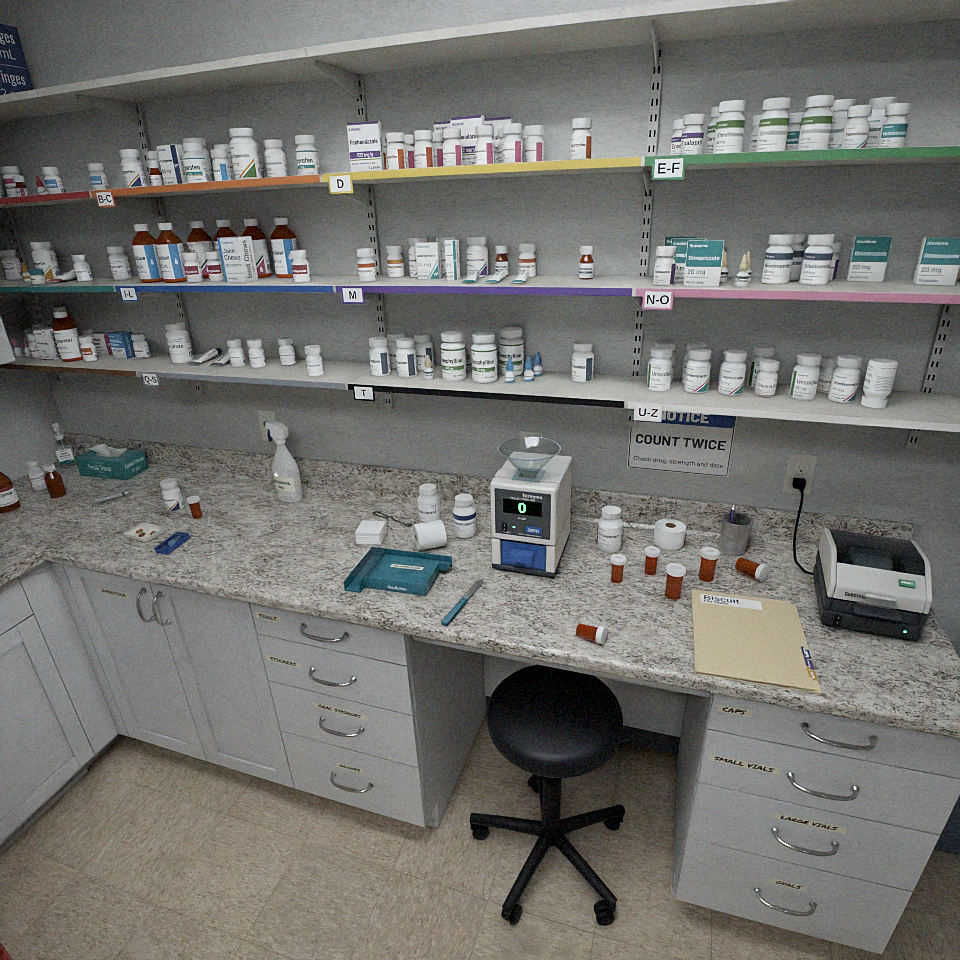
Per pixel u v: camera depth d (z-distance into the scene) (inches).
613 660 50.29
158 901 67.31
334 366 72.05
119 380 88.64
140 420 90.63
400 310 70.12
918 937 61.19
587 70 54.60
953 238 47.84
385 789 69.54
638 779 80.42
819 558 57.57
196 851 72.78
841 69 48.86
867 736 46.88
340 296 71.78
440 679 69.90
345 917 65.47
